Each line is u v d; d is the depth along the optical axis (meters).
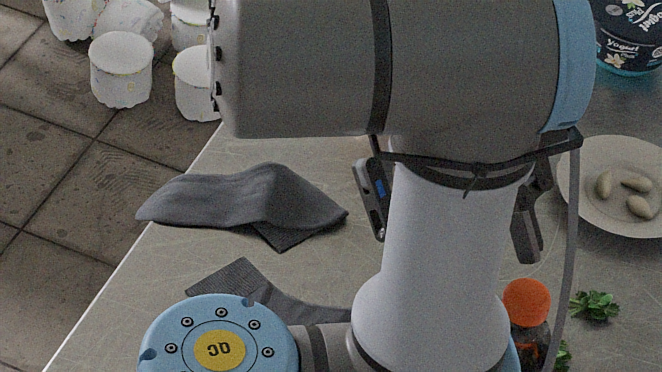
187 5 2.594
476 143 0.639
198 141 2.476
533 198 0.934
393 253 0.715
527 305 0.880
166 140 2.470
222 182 1.146
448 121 0.630
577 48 0.622
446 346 0.729
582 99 0.632
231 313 0.768
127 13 2.538
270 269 1.087
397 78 0.610
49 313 2.167
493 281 0.722
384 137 1.209
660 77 1.305
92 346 1.017
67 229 2.296
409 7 0.614
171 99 2.549
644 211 1.155
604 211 1.163
